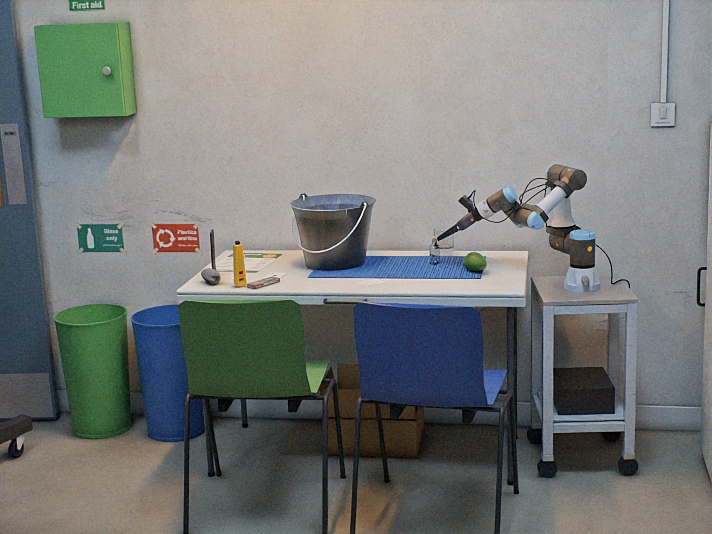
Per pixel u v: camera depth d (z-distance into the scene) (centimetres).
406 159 425.3
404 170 426.5
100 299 463.3
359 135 426.3
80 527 372.6
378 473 404.6
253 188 439.2
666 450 413.9
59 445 442.4
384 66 418.0
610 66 403.3
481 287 372.7
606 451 415.2
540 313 411.1
